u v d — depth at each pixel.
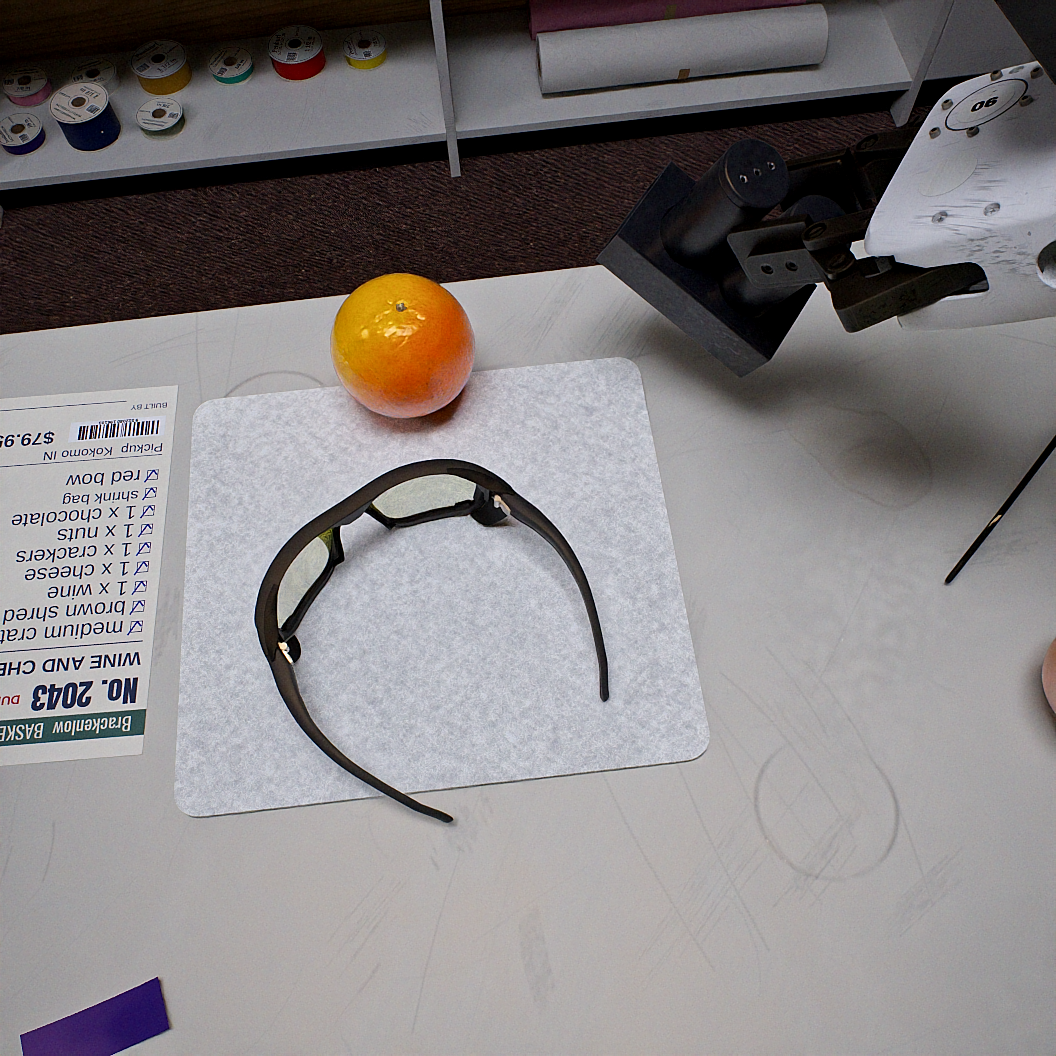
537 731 0.479
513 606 0.509
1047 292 0.339
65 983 0.439
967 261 0.345
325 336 0.593
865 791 0.468
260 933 0.446
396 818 0.467
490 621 0.505
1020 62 1.806
